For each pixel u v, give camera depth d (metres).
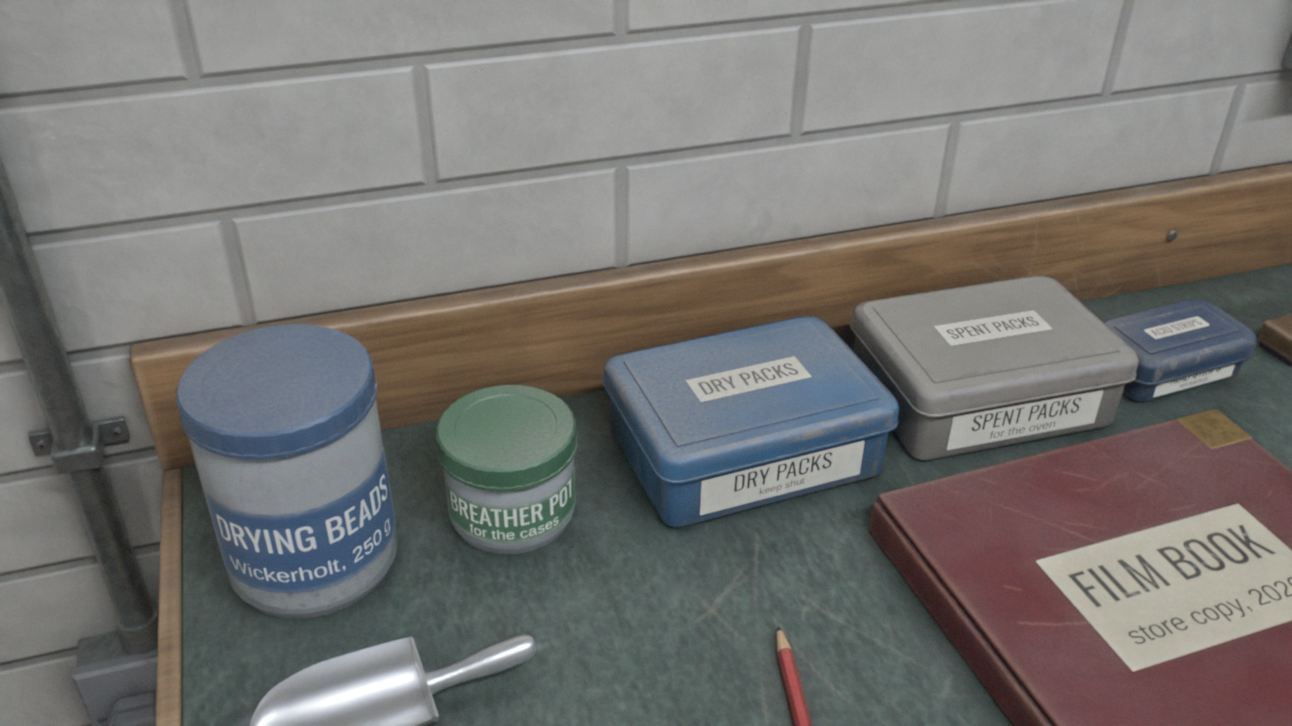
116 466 0.696
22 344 0.612
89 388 0.663
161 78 0.581
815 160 0.731
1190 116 0.808
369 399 0.557
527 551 0.634
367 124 0.627
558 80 0.648
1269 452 0.710
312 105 0.612
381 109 0.625
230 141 0.609
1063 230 0.805
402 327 0.684
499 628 0.589
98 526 0.687
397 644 0.551
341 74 0.608
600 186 0.693
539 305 0.705
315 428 0.530
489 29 0.619
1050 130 0.776
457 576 0.618
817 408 0.651
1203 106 0.806
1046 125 0.773
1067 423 0.712
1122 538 0.608
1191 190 0.823
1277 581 0.584
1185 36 0.767
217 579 0.615
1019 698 0.532
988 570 0.589
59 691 0.778
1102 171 0.811
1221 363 0.749
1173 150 0.820
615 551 0.635
